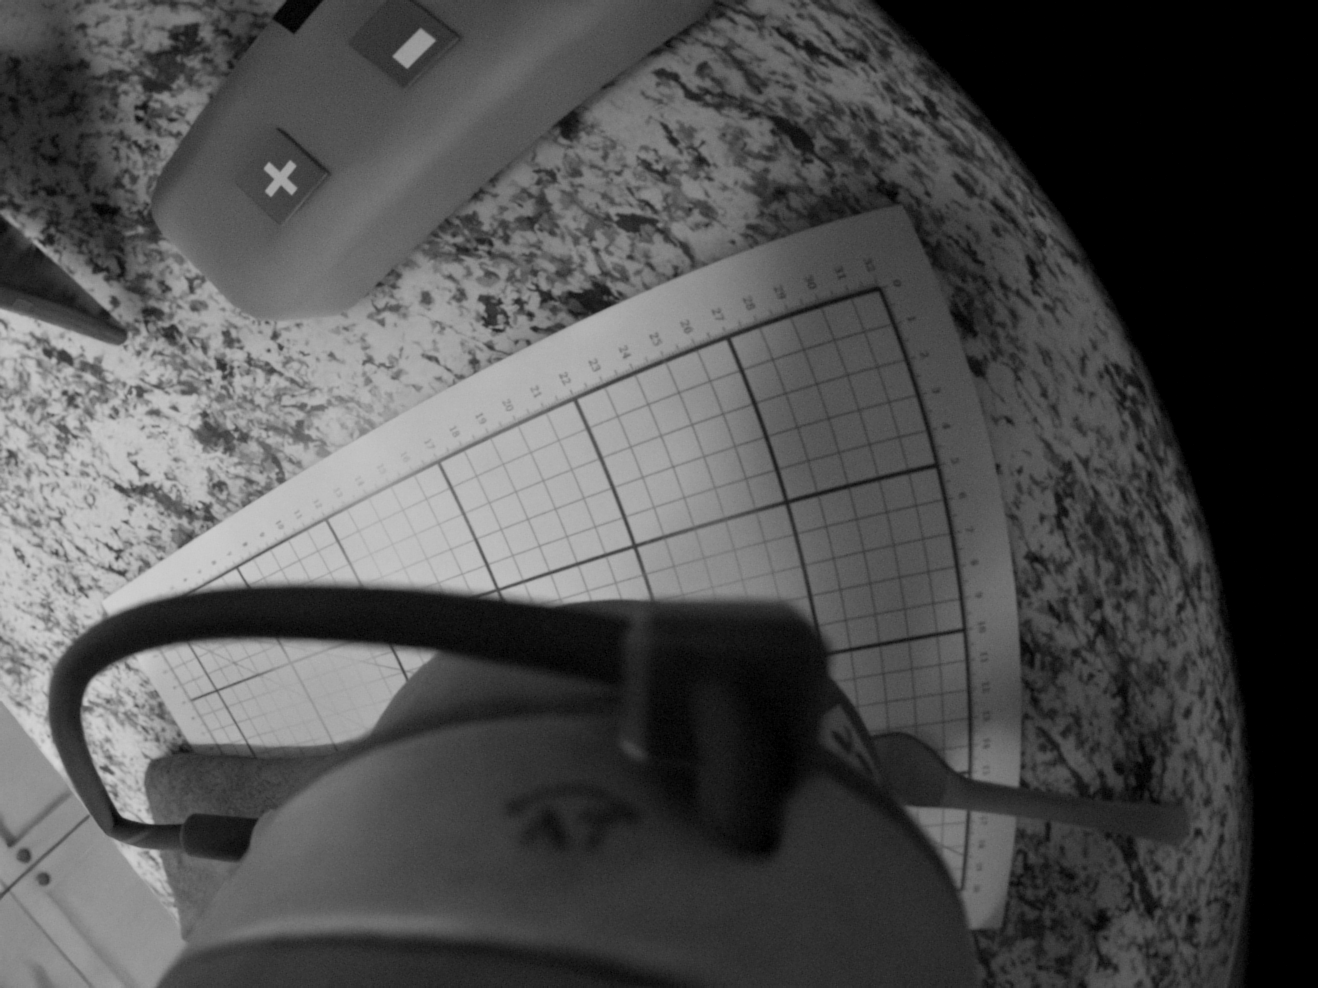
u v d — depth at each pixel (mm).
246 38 118
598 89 75
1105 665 54
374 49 75
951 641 99
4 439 304
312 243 120
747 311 96
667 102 70
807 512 117
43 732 463
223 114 104
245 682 309
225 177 116
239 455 235
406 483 199
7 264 163
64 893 1346
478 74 70
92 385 252
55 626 378
